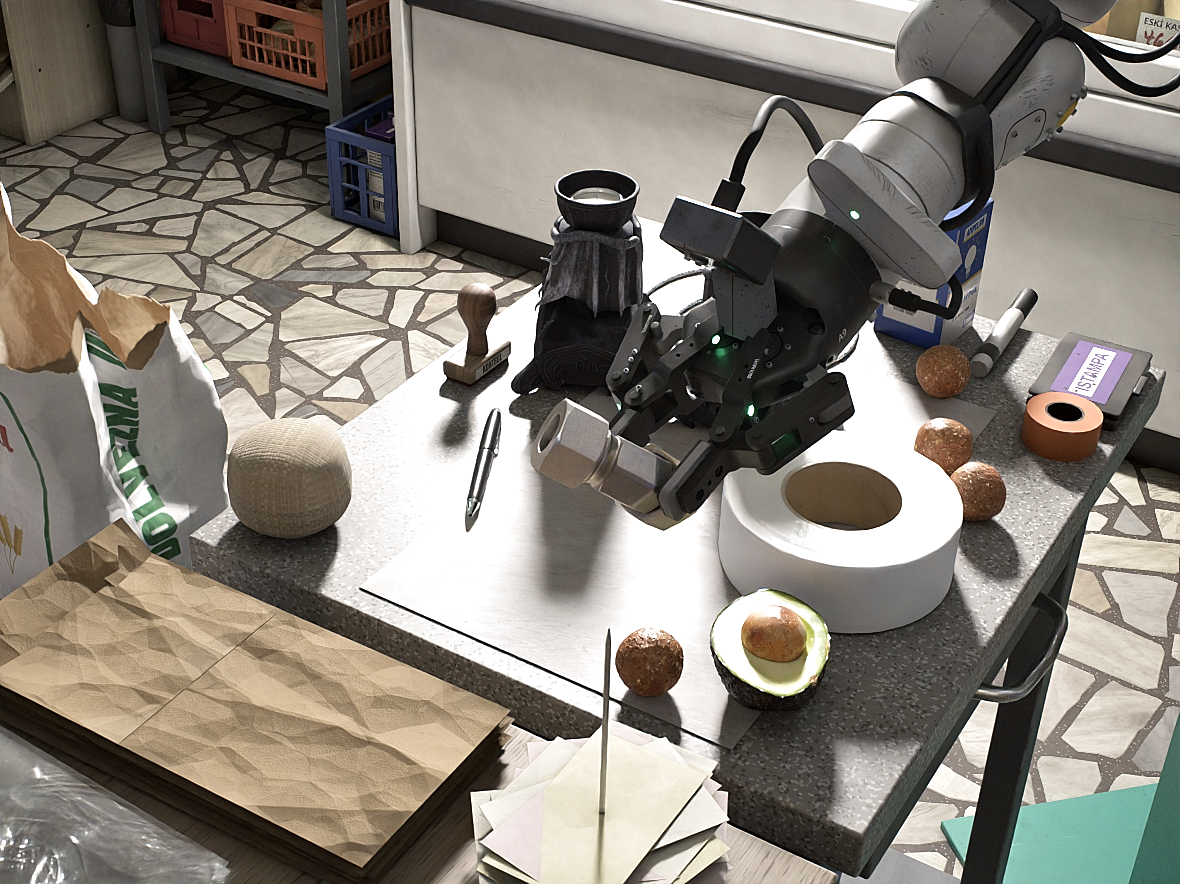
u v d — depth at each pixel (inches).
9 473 59.14
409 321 119.44
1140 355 52.44
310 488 43.01
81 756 37.32
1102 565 97.46
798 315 33.39
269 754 36.28
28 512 59.31
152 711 37.27
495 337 52.29
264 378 112.44
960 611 42.61
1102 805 80.73
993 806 62.65
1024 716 59.84
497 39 114.81
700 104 108.54
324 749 36.44
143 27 140.35
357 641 42.58
